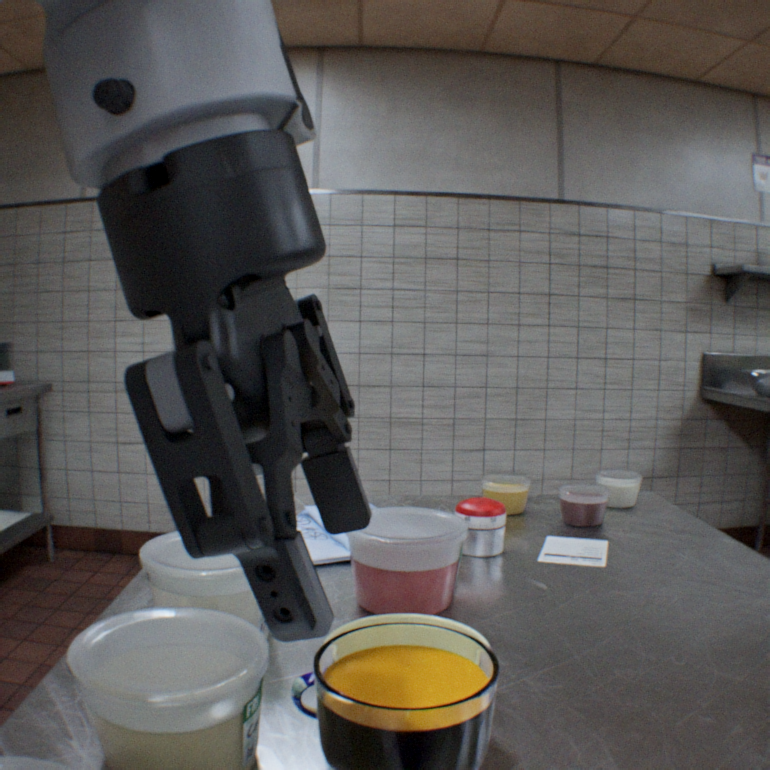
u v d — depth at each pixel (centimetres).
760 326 320.2
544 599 62.0
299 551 19.9
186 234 18.8
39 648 205.1
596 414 320.3
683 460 324.7
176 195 18.5
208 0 17.5
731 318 319.0
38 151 295.6
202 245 18.9
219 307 19.3
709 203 313.0
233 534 17.3
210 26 17.6
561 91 304.7
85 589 265.2
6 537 252.3
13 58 271.3
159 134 18.7
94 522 314.4
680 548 75.9
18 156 295.2
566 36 273.1
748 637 49.9
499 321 314.0
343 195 305.5
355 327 311.4
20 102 292.3
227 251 19.1
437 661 28.9
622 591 63.1
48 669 191.5
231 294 20.1
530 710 41.7
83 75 17.3
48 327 304.5
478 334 314.2
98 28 16.8
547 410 318.9
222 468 16.9
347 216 306.5
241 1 18.4
